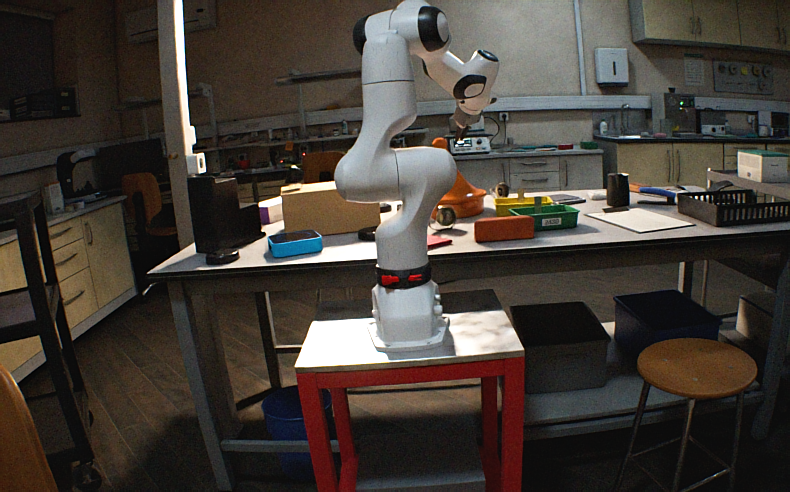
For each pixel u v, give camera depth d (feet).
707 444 5.440
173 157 5.593
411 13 3.613
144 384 8.128
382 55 3.465
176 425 6.886
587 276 12.005
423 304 3.697
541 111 14.883
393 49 3.469
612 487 5.066
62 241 9.231
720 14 12.940
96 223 10.548
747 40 13.079
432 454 4.383
